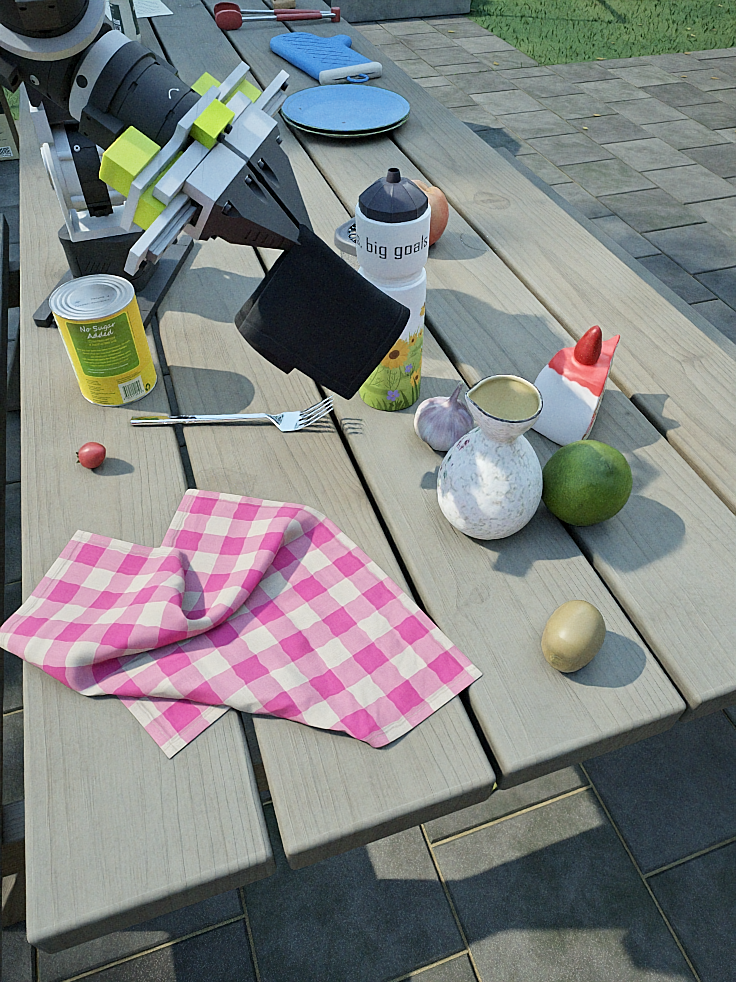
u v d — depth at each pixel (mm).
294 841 420
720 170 2879
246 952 1008
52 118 668
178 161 411
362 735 457
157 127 415
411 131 1180
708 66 3815
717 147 3044
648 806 1153
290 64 1414
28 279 847
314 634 514
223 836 421
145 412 683
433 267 876
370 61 1362
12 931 1020
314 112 1197
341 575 552
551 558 568
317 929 1028
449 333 780
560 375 640
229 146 437
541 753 459
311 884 1068
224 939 1018
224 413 684
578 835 1122
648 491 619
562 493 550
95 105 409
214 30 1574
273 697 466
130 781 443
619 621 528
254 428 669
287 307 483
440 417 625
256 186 444
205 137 418
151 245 405
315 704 469
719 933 1030
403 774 448
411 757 456
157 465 634
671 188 2752
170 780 444
